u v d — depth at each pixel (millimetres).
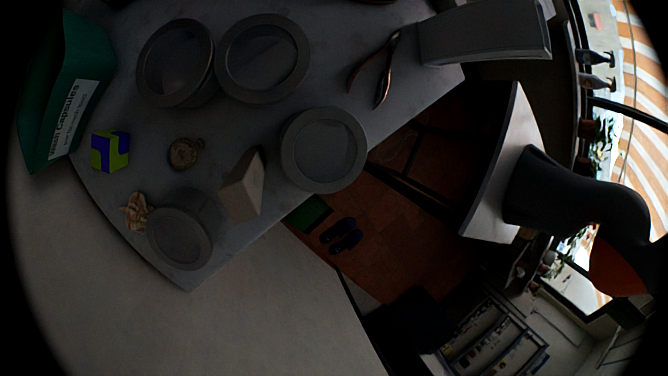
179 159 160
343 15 173
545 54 80
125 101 116
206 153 180
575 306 942
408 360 1250
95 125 99
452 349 1991
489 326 1912
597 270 122
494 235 420
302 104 199
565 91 577
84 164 100
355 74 195
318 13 165
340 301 956
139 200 149
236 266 463
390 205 1402
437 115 1281
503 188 353
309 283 811
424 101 247
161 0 86
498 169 318
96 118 97
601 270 110
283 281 633
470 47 146
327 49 185
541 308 1487
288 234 1043
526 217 331
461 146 1472
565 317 1047
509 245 2112
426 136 1308
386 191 1346
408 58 217
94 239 116
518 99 283
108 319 75
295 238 1101
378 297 1804
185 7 107
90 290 70
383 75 213
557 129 791
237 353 245
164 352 124
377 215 1392
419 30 203
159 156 157
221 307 309
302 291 697
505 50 110
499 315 1933
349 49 192
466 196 360
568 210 221
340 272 1376
